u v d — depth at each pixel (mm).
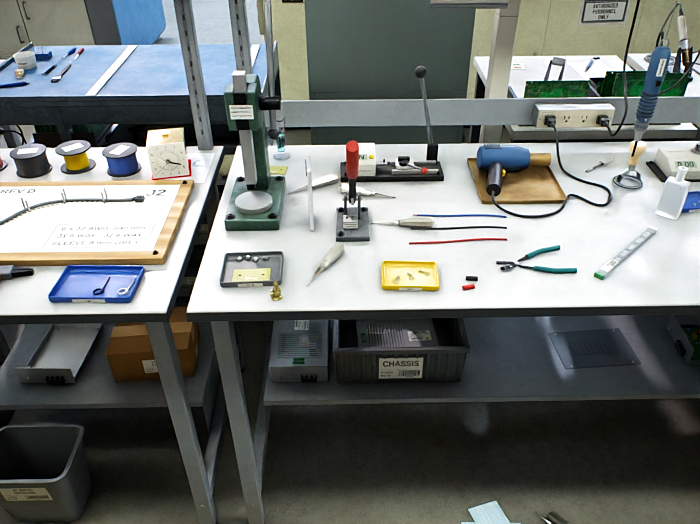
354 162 1251
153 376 1899
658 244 1435
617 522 1847
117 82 2093
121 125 2253
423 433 2111
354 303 1267
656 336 2058
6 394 1862
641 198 1603
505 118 1816
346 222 1454
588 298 1278
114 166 1691
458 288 1306
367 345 1937
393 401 1850
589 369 1938
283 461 2022
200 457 1644
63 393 1865
